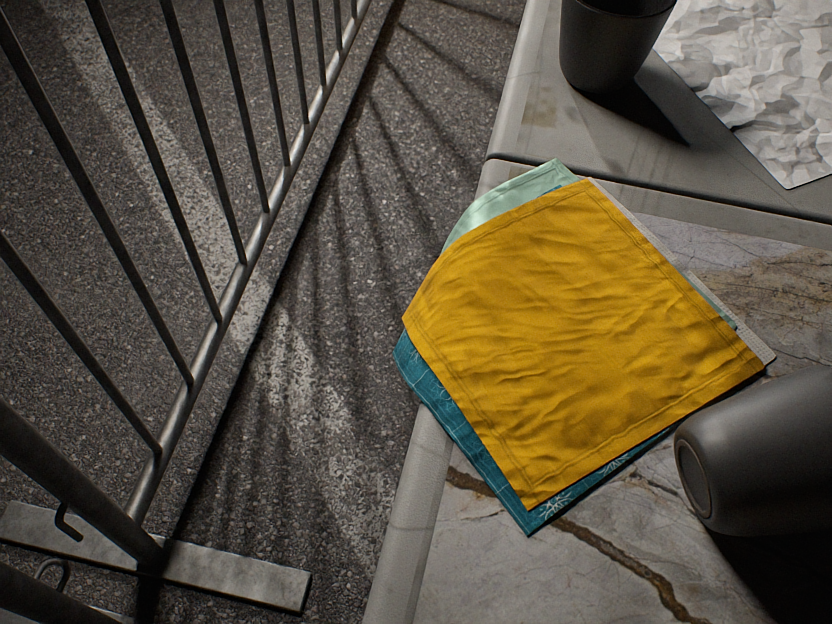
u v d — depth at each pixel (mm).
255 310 1343
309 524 1132
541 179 543
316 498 1155
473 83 1714
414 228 1465
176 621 1048
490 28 1831
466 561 388
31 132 1569
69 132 1573
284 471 1177
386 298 1370
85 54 1715
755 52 637
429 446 425
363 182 1528
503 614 374
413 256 1427
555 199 526
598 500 409
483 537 395
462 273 490
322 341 1313
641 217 526
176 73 1691
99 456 1178
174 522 1125
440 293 489
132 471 1167
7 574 698
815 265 508
